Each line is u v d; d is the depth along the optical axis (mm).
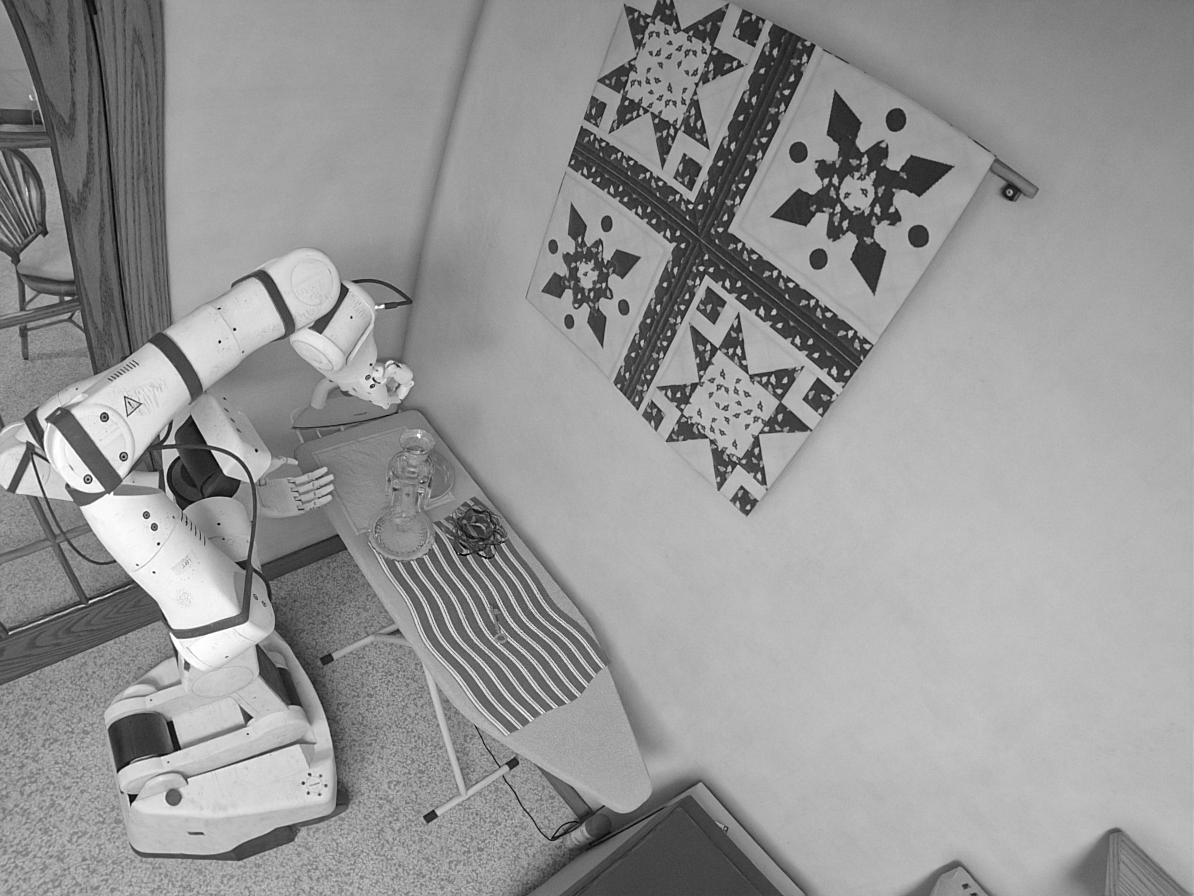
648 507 1251
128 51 770
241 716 1427
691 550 1201
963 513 799
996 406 727
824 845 1159
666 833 1097
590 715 1242
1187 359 538
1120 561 643
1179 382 549
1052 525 705
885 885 1061
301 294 676
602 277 1133
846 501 933
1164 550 599
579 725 1220
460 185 1375
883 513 892
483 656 1259
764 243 879
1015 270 659
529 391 1414
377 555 1336
